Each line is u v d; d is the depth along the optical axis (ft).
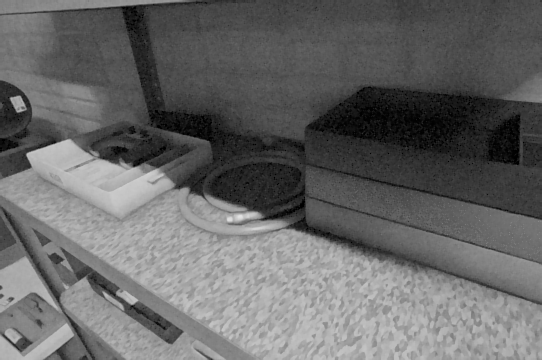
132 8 2.635
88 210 1.763
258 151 2.167
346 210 1.344
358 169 1.223
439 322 1.050
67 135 4.576
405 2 1.591
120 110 3.498
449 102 1.583
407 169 1.113
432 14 1.544
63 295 2.665
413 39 1.644
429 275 1.227
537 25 1.360
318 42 1.925
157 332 2.216
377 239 1.322
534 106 1.403
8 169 3.464
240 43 2.246
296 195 1.703
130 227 1.606
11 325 2.994
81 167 2.197
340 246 1.400
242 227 1.476
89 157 2.343
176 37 2.551
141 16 2.634
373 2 1.663
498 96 1.550
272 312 1.124
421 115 1.685
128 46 2.928
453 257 1.166
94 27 3.085
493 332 1.009
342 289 1.194
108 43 3.080
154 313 2.318
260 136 2.535
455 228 1.112
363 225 1.330
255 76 2.298
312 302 1.151
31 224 1.859
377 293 1.168
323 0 1.797
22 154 3.539
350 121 1.702
